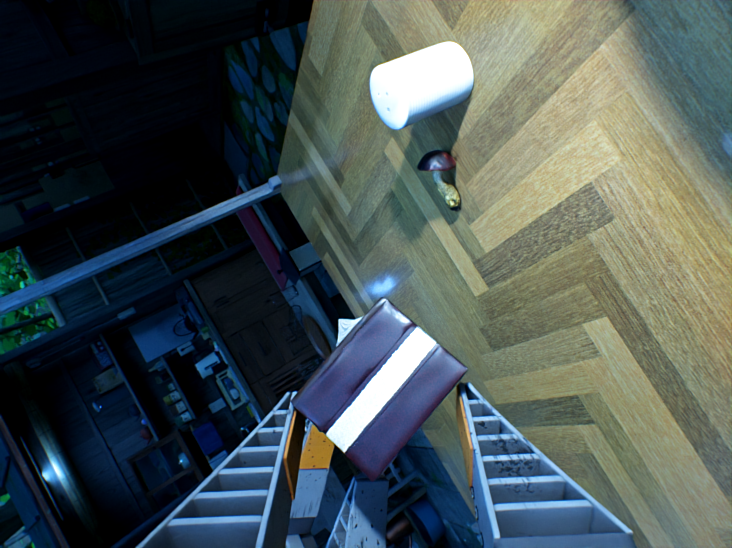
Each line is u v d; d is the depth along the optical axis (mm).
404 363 189
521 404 601
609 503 543
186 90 3634
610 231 380
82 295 4428
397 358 190
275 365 4105
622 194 357
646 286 376
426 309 693
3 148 3164
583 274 422
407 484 4604
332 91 633
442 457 911
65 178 4517
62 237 4515
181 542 154
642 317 392
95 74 1510
